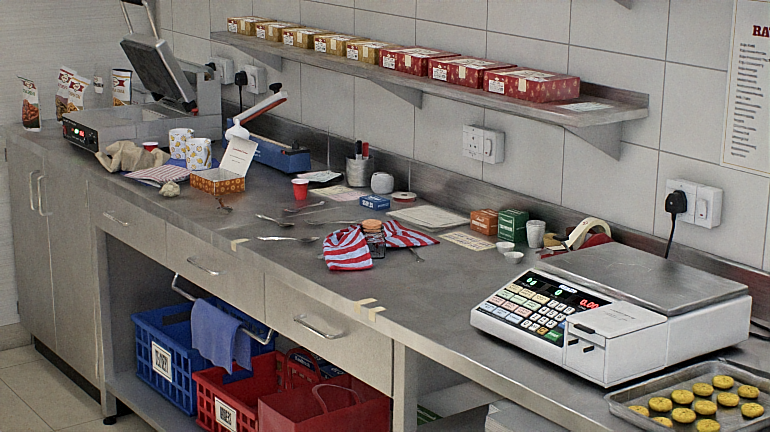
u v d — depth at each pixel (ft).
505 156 10.359
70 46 14.853
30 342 15.429
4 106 14.541
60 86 14.456
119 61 15.273
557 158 9.845
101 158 12.305
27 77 13.836
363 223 9.554
